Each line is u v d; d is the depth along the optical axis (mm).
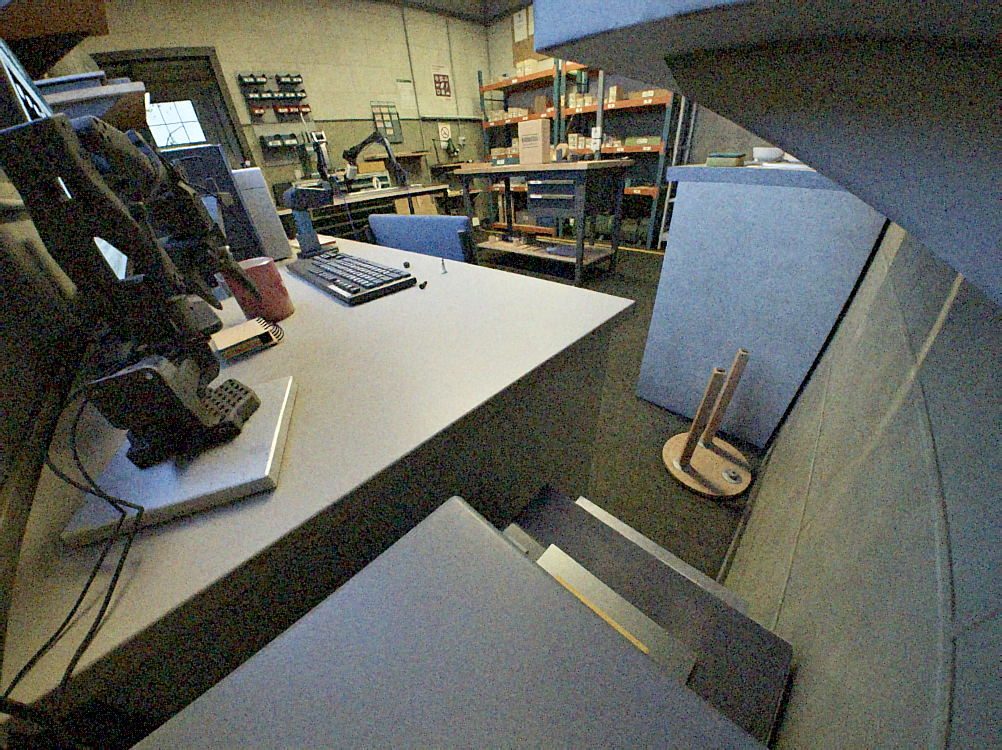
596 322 440
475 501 412
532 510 370
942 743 91
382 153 3763
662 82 204
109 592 167
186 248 337
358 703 115
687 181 939
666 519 974
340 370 379
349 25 2994
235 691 117
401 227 941
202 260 354
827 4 78
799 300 885
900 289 435
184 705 213
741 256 937
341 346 430
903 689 130
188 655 204
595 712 110
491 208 4875
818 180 733
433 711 113
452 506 187
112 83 789
